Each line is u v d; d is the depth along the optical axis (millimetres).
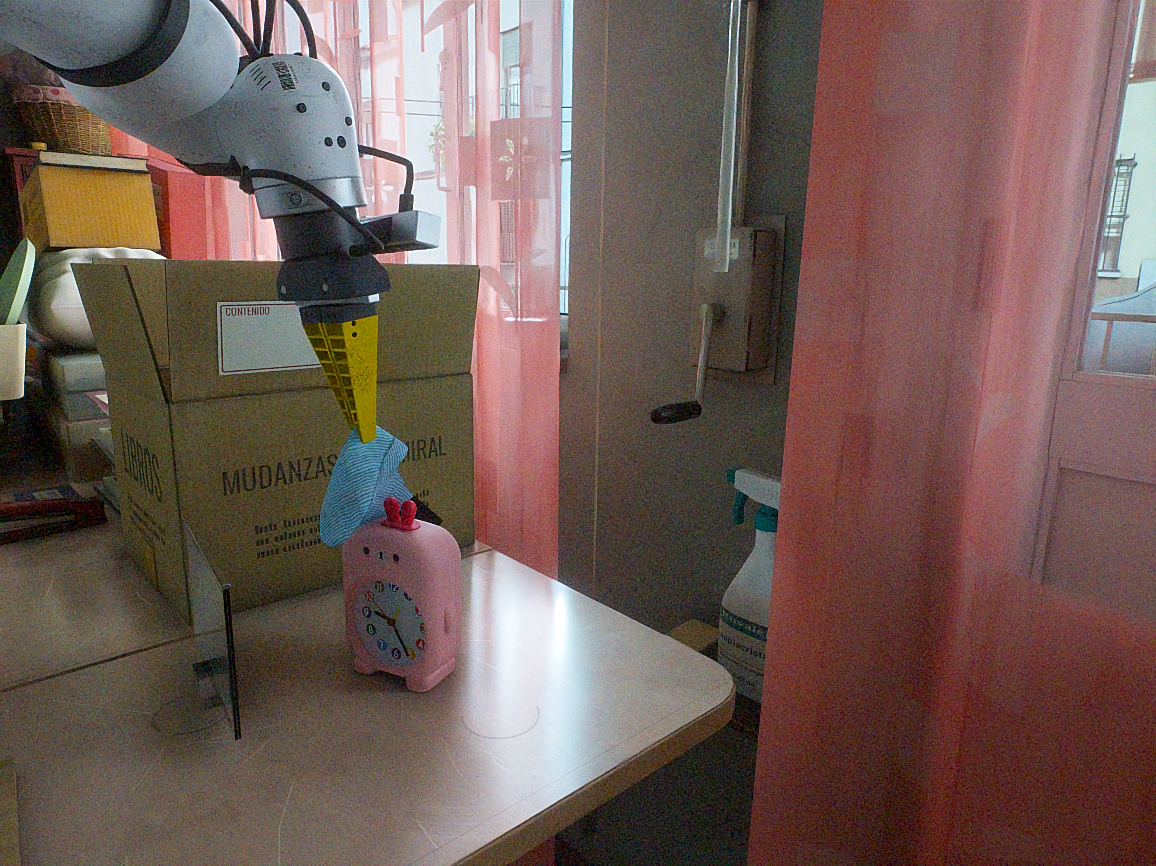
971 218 602
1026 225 510
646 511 1103
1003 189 568
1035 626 512
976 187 597
